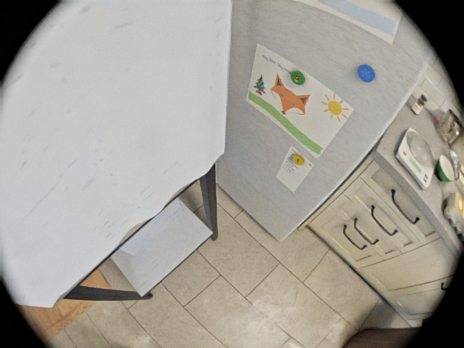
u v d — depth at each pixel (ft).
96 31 0.445
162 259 3.433
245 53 1.724
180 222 3.750
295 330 3.484
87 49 0.464
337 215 3.196
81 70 0.500
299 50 1.323
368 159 2.127
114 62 0.587
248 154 2.866
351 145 1.531
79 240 1.019
